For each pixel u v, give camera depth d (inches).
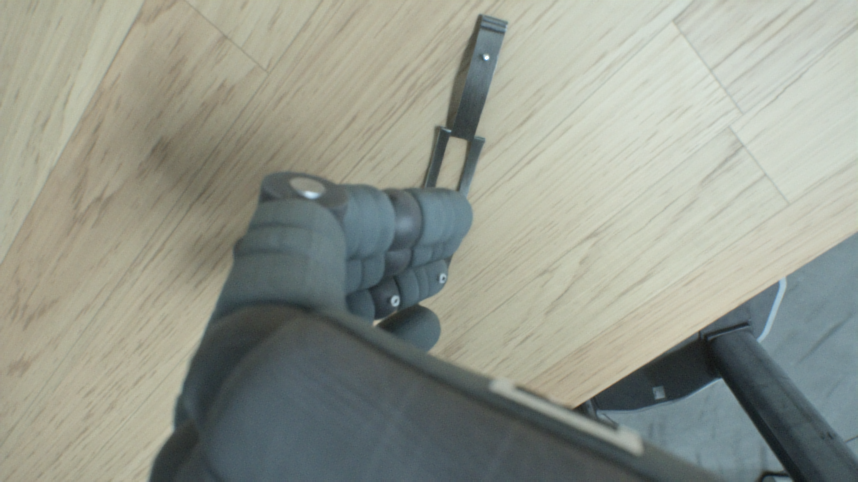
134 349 9.13
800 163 6.79
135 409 9.95
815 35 6.00
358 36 6.25
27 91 6.81
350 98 6.65
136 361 9.28
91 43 6.45
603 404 42.95
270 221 2.44
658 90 6.40
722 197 7.09
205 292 8.39
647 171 6.95
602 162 6.92
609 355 8.65
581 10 5.98
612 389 42.02
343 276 2.44
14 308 8.78
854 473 26.22
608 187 7.10
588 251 7.64
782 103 6.41
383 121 6.78
